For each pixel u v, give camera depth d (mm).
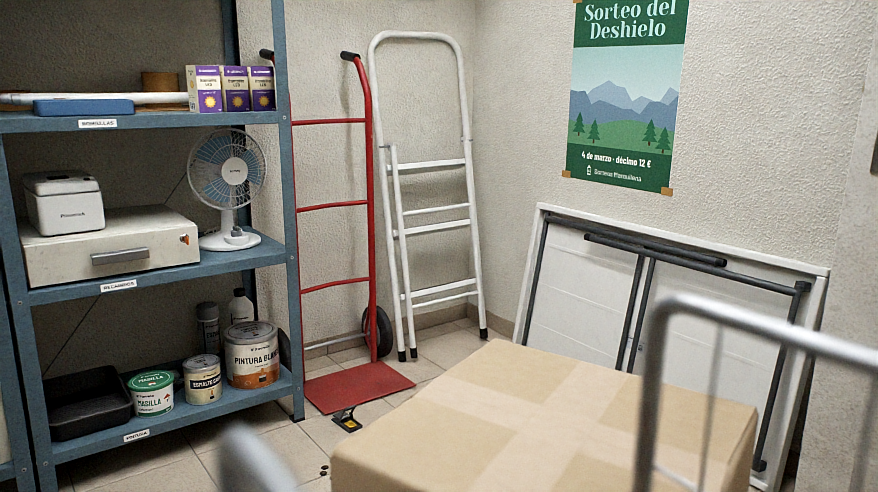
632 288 2072
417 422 1057
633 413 1087
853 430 1499
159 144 2022
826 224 1645
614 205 2167
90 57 1869
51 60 1819
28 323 1562
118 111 1583
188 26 1998
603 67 2121
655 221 2047
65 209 1620
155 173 2034
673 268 1983
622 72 2065
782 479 1797
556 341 2346
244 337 1956
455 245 2795
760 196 1768
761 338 524
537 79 2367
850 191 1426
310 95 2269
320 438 1964
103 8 1862
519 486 900
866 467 1491
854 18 1535
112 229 1700
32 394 1601
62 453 1673
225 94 1731
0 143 1455
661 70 1953
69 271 1605
